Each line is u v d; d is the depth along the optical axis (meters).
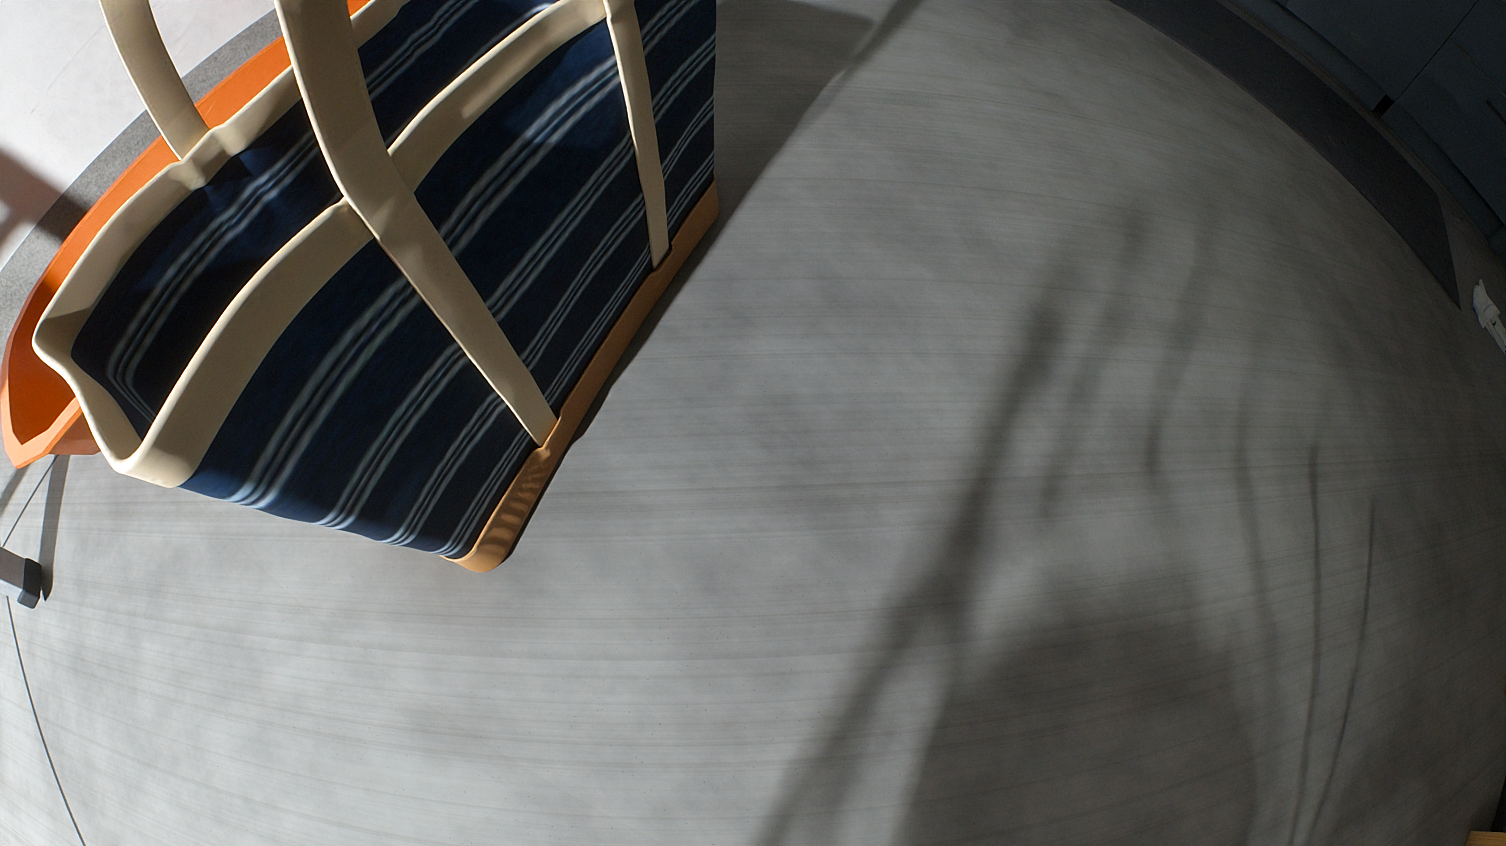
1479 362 0.511
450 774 0.368
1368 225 0.600
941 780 0.366
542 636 0.405
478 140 0.227
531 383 0.351
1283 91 0.729
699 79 0.369
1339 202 0.612
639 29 0.270
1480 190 0.601
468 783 0.366
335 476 0.227
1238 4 0.918
